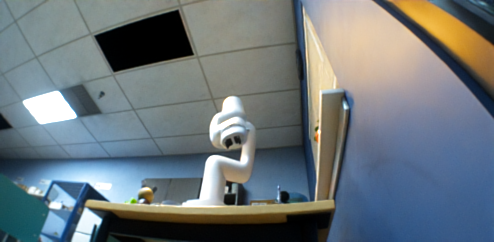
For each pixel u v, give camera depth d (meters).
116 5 2.104
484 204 0.144
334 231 1.014
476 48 0.159
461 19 0.177
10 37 2.254
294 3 1.979
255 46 2.429
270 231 0.509
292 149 3.465
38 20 2.137
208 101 2.979
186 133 3.419
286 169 3.226
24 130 3.698
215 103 2.996
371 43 0.406
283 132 3.311
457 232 0.179
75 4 2.050
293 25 2.244
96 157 4.070
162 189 2.914
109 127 3.430
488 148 0.143
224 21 2.247
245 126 0.707
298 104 2.947
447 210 0.203
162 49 2.475
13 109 3.273
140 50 2.483
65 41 2.369
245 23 2.255
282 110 3.029
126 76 2.740
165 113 3.157
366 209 0.522
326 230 0.561
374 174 0.462
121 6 2.116
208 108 3.061
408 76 0.285
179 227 0.551
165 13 2.185
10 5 1.939
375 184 0.456
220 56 2.528
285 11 2.149
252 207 0.509
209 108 3.060
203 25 2.281
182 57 2.544
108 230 0.563
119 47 2.452
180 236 0.531
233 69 2.638
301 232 0.499
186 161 3.656
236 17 2.214
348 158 0.697
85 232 2.244
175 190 2.873
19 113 3.341
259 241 0.495
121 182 3.536
